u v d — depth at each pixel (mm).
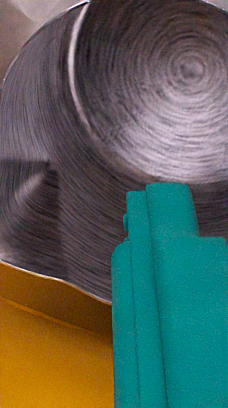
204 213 299
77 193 282
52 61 294
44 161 276
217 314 129
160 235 150
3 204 248
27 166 264
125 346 126
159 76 297
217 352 121
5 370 253
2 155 237
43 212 262
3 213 248
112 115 304
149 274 141
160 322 128
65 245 252
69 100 303
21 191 261
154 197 163
